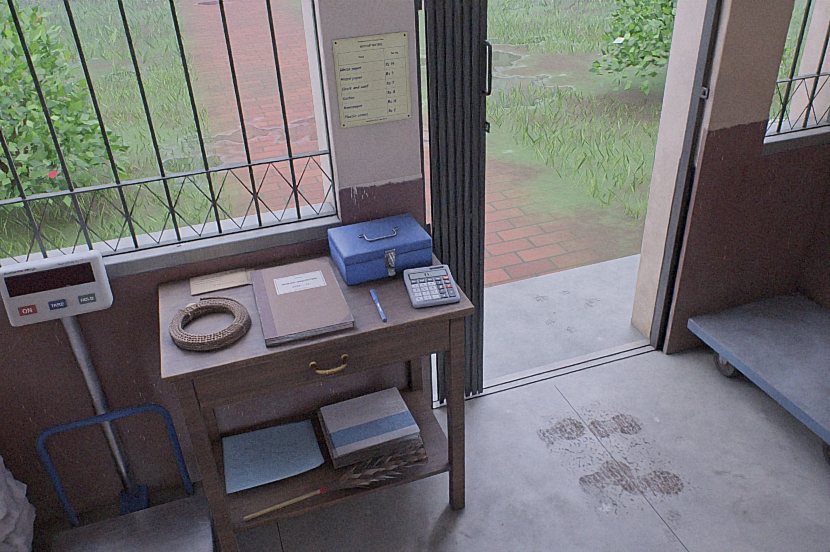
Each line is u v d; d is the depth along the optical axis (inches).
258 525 74.42
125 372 78.31
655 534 79.55
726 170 93.39
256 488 78.33
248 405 86.21
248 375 63.98
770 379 90.61
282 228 77.10
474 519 82.41
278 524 82.95
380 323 66.15
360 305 69.02
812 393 87.95
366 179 76.55
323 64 69.55
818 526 79.57
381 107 72.92
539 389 102.11
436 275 71.47
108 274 72.10
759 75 87.47
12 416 76.35
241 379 63.94
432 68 74.68
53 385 76.16
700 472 87.21
